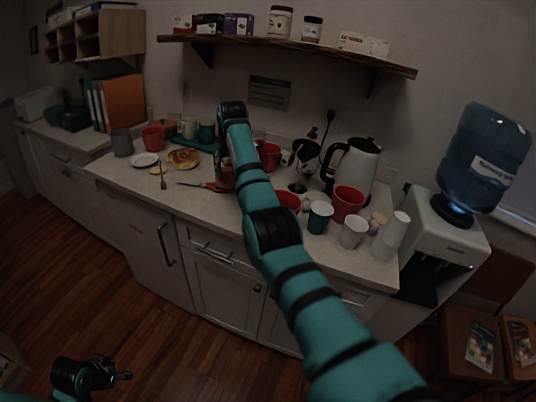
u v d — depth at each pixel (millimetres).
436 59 654
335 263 598
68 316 1062
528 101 543
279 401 950
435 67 671
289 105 977
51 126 1159
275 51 863
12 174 1554
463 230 670
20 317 913
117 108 1042
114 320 1138
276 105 994
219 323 1141
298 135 1041
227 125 471
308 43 649
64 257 1384
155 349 1068
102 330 1068
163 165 885
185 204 713
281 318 875
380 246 605
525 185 767
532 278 881
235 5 793
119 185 754
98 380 308
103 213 1238
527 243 817
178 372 996
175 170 865
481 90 632
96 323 1090
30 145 1289
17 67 1396
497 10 426
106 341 1025
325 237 674
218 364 1071
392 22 645
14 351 663
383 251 603
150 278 1193
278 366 1103
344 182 782
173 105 1186
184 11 864
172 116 1212
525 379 545
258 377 1043
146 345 1073
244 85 994
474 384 857
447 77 671
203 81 1047
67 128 1091
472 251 627
